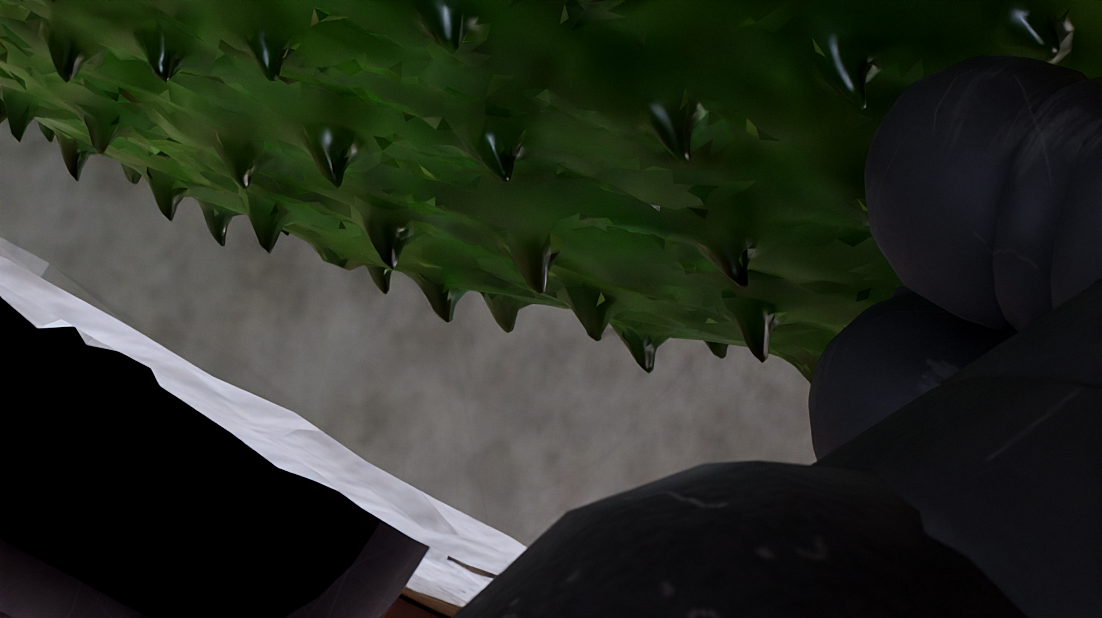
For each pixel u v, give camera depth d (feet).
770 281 0.545
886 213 0.355
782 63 0.491
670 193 0.526
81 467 2.379
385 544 2.075
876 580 0.178
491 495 0.871
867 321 0.397
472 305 0.853
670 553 0.184
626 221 0.539
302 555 2.113
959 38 0.479
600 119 0.511
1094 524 0.183
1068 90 0.343
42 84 0.576
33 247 0.775
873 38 0.482
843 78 0.482
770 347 0.598
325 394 0.833
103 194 0.781
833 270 0.537
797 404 0.928
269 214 0.591
